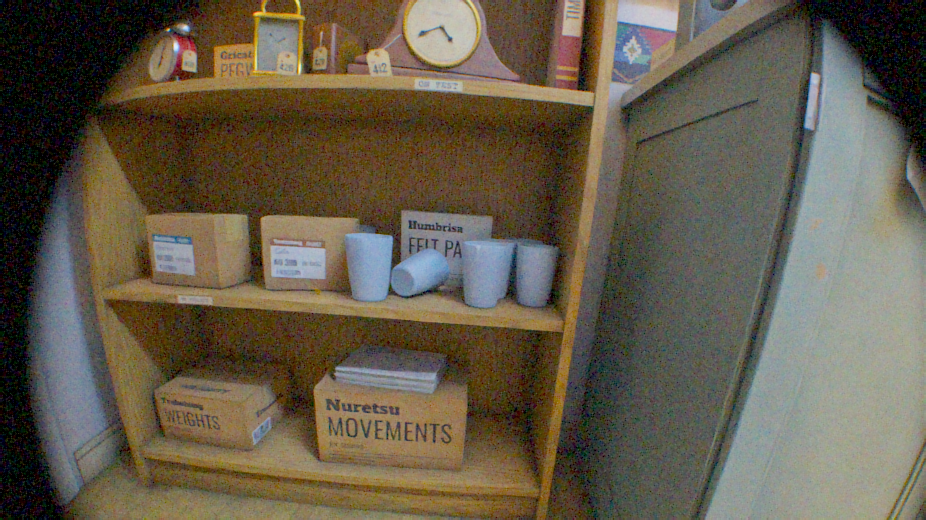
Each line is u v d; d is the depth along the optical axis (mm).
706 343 492
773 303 380
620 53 800
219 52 694
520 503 835
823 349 405
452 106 655
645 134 724
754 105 403
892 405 430
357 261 667
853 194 344
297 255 716
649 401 649
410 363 842
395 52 614
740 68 420
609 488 804
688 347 536
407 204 893
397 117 781
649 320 674
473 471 841
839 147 326
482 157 860
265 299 672
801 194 343
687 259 554
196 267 698
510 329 992
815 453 450
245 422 805
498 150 855
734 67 432
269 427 902
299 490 827
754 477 447
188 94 571
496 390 1048
